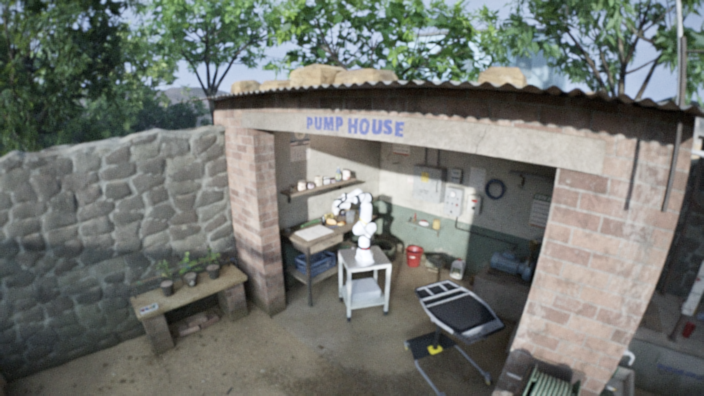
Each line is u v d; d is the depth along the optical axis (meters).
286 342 2.990
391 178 4.833
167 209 2.868
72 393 1.831
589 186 1.090
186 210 3.032
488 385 2.346
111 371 2.228
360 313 3.491
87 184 2.220
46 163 1.907
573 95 0.990
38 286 1.926
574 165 1.110
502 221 3.730
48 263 2.000
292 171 3.686
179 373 2.405
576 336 1.198
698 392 1.383
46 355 1.966
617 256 1.035
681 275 2.197
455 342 2.822
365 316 3.436
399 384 2.459
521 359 1.424
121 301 2.587
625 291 1.017
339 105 1.982
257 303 3.526
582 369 1.179
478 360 2.668
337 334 3.133
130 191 2.546
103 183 2.346
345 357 2.803
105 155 2.312
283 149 3.523
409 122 1.641
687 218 2.040
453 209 4.063
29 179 1.808
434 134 1.554
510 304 3.190
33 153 1.861
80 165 2.145
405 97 1.639
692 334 1.627
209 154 3.107
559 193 1.189
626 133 0.938
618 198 1.006
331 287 4.020
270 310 3.353
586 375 1.163
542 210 3.337
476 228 4.006
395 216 4.928
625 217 0.994
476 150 1.415
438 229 4.294
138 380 2.212
